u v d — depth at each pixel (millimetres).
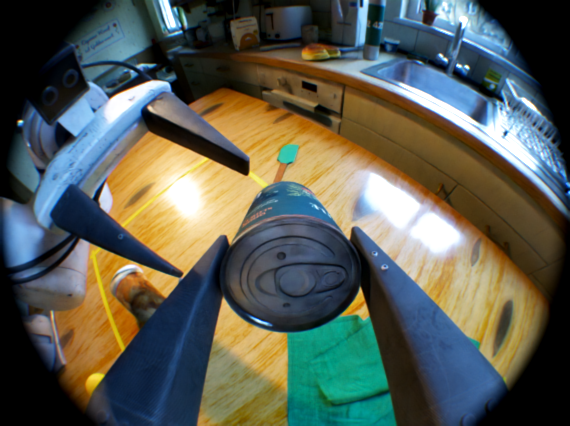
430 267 345
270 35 783
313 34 660
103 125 103
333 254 86
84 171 98
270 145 570
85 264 160
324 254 86
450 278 325
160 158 599
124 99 116
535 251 309
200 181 517
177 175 541
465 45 440
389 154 602
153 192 516
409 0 503
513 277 288
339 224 417
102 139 103
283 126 618
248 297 93
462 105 563
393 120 507
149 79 148
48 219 78
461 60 506
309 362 280
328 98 621
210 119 694
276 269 89
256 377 272
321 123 738
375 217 418
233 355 294
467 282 312
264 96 860
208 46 974
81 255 153
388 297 61
